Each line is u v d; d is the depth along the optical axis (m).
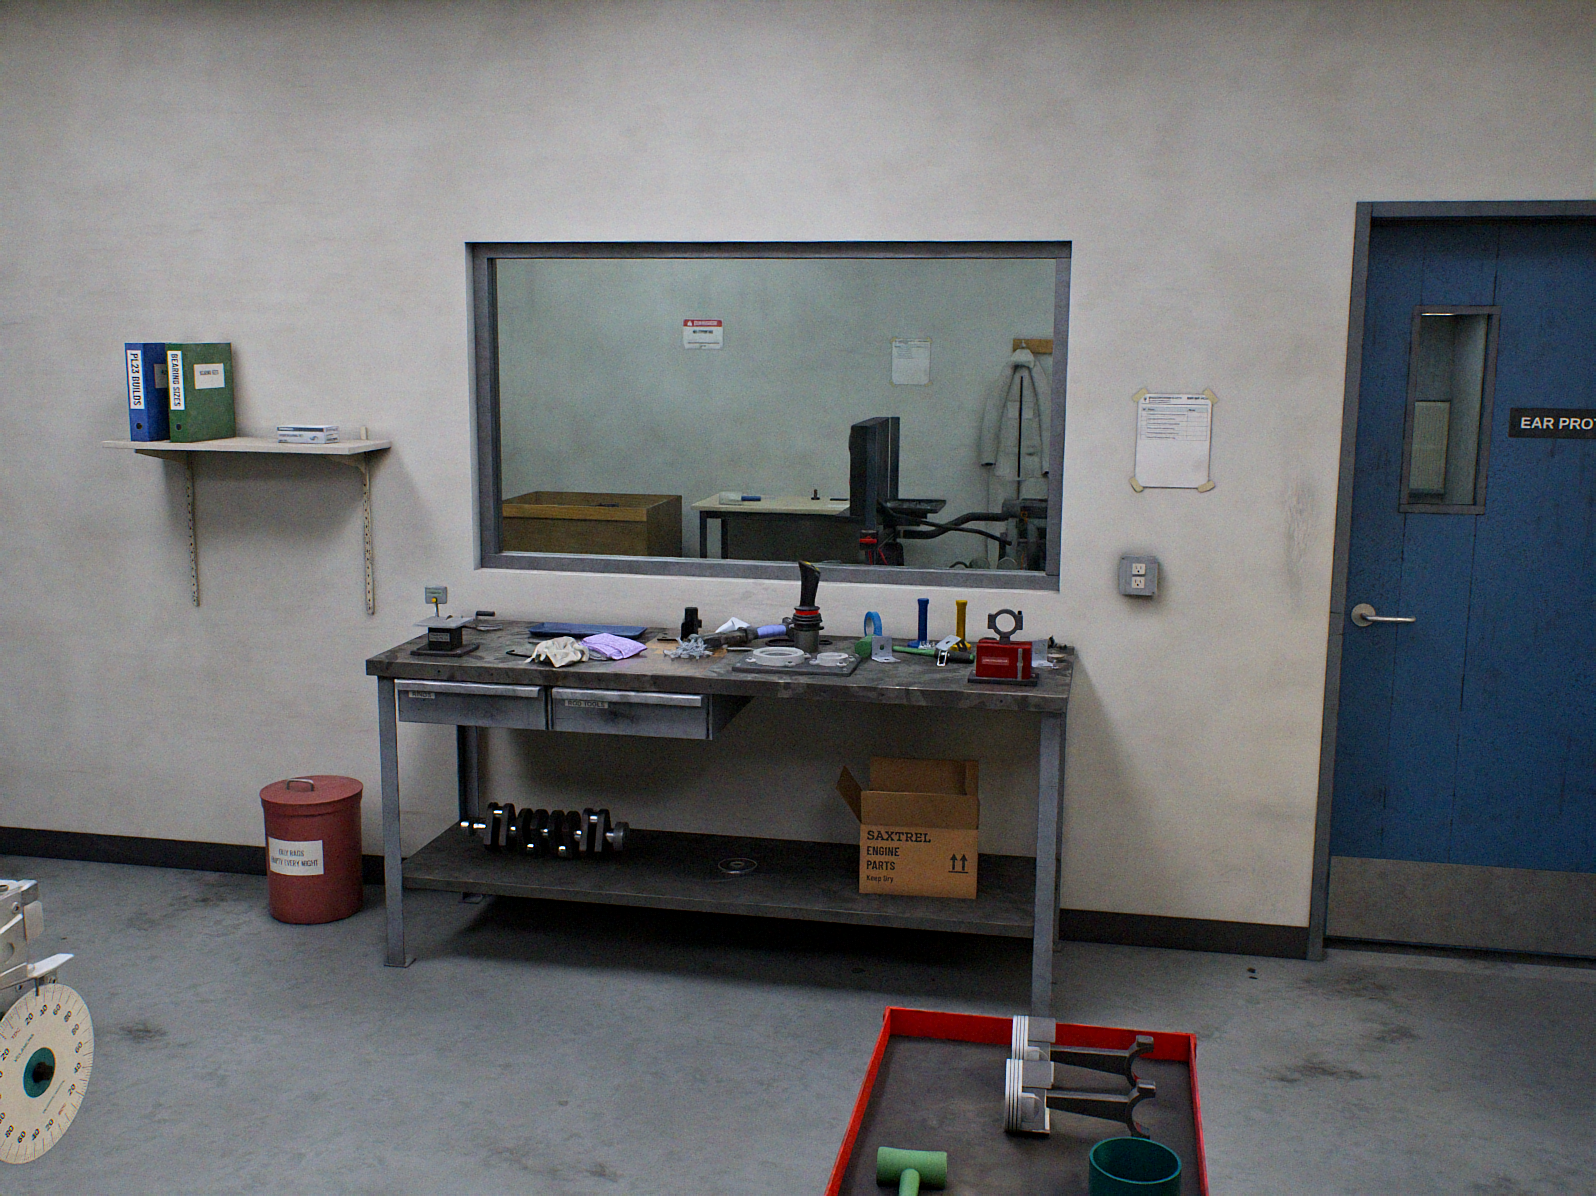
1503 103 4.151
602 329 9.569
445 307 4.809
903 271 9.163
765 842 4.795
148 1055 3.968
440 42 4.676
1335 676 4.470
